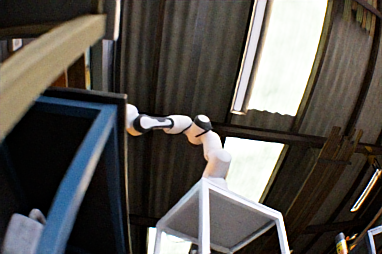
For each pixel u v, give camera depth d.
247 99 3.140
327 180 3.605
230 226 1.128
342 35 3.062
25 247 0.445
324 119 3.852
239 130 3.708
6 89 0.272
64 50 0.444
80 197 0.557
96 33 0.606
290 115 3.809
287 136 3.751
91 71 2.657
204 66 3.476
